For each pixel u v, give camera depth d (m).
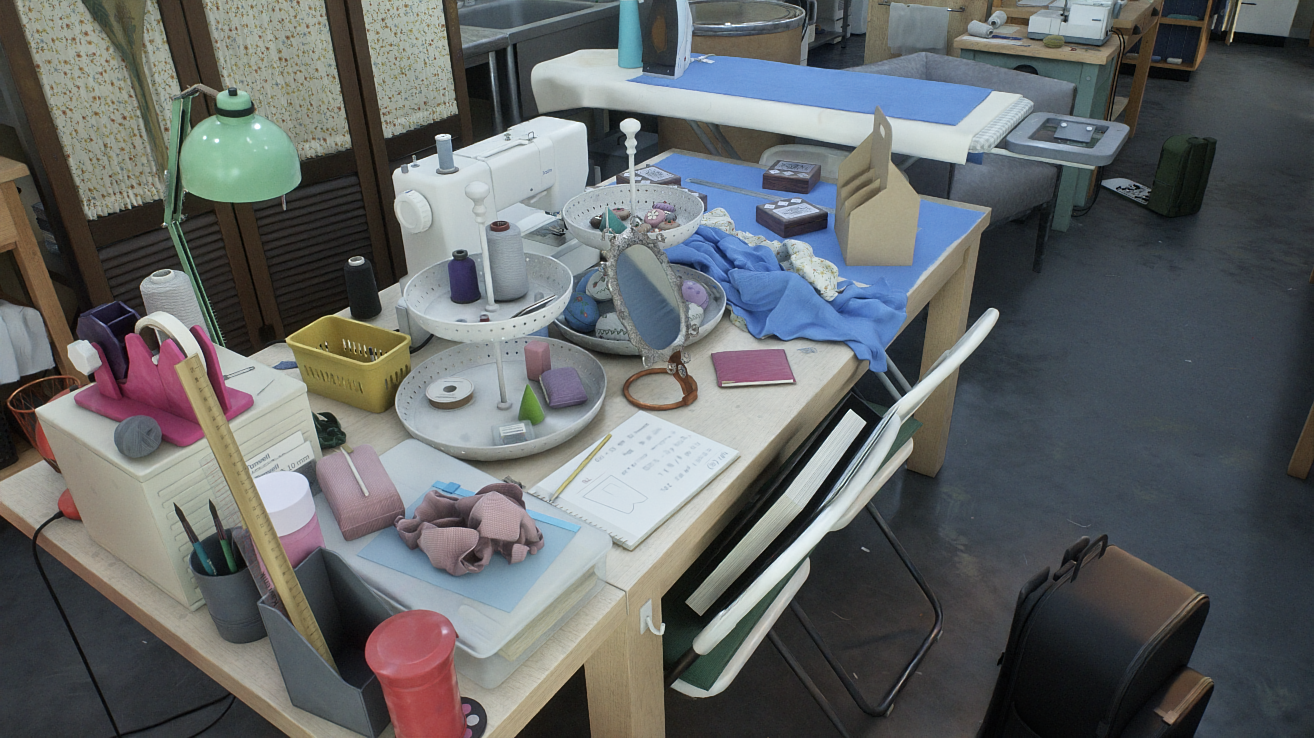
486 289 1.371
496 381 1.504
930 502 2.370
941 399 2.333
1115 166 4.591
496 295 1.361
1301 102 5.589
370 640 0.858
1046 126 2.306
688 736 1.778
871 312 1.648
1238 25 6.986
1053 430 2.633
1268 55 6.705
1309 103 5.569
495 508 1.000
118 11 2.052
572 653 1.026
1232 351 2.995
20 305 2.338
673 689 1.356
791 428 1.414
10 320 2.164
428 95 2.754
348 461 1.106
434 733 0.878
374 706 0.908
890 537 2.002
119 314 1.074
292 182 1.222
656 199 1.688
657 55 2.596
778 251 1.814
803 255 1.692
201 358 1.015
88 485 1.093
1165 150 3.929
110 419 1.067
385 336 1.482
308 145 2.503
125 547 1.116
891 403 2.773
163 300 1.132
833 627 2.012
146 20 2.122
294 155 1.222
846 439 1.310
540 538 1.052
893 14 4.259
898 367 2.952
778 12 3.452
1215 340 3.060
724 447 1.327
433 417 1.417
